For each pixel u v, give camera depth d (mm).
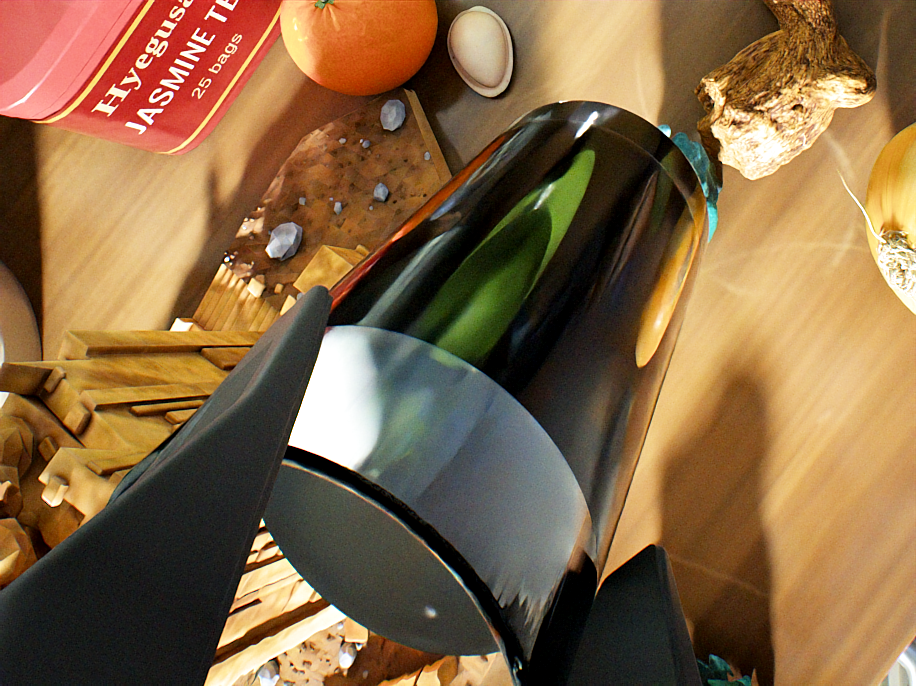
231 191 491
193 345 292
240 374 156
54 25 399
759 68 418
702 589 398
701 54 448
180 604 110
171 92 460
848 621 383
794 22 421
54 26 398
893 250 353
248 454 130
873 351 402
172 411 245
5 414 233
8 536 203
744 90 413
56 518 213
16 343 484
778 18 429
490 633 198
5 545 202
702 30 450
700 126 422
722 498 404
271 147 491
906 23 428
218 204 492
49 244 511
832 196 420
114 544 109
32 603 99
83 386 237
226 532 120
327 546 206
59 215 513
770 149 405
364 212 448
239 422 133
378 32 434
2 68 400
